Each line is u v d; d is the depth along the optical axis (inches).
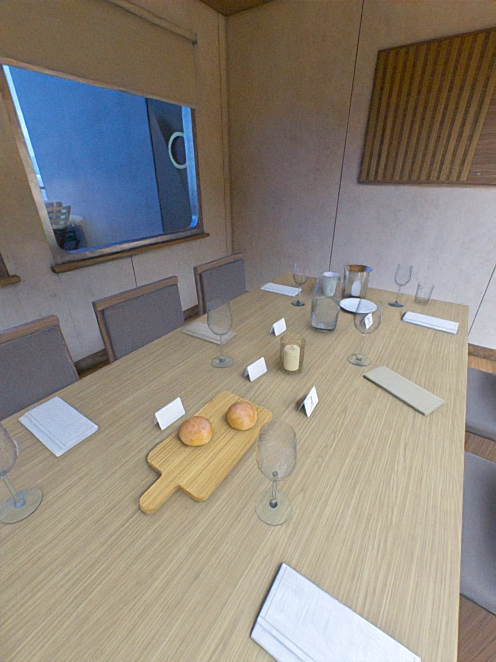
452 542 19.97
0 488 23.47
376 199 92.07
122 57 72.98
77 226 190.80
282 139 100.89
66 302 77.88
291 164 102.45
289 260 117.37
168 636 15.94
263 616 16.29
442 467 25.06
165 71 83.14
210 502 22.43
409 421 29.72
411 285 96.00
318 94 89.86
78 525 20.98
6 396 38.10
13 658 15.22
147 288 52.64
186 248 108.29
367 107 84.37
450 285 89.90
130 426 29.21
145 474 24.54
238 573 18.44
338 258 106.01
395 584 17.93
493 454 43.83
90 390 34.08
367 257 100.29
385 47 77.33
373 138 85.70
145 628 16.22
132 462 25.56
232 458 25.07
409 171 83.98
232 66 100.79
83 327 83.53
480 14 66.37
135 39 74.49
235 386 34.67
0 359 36.77
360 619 16.18
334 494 22.97
